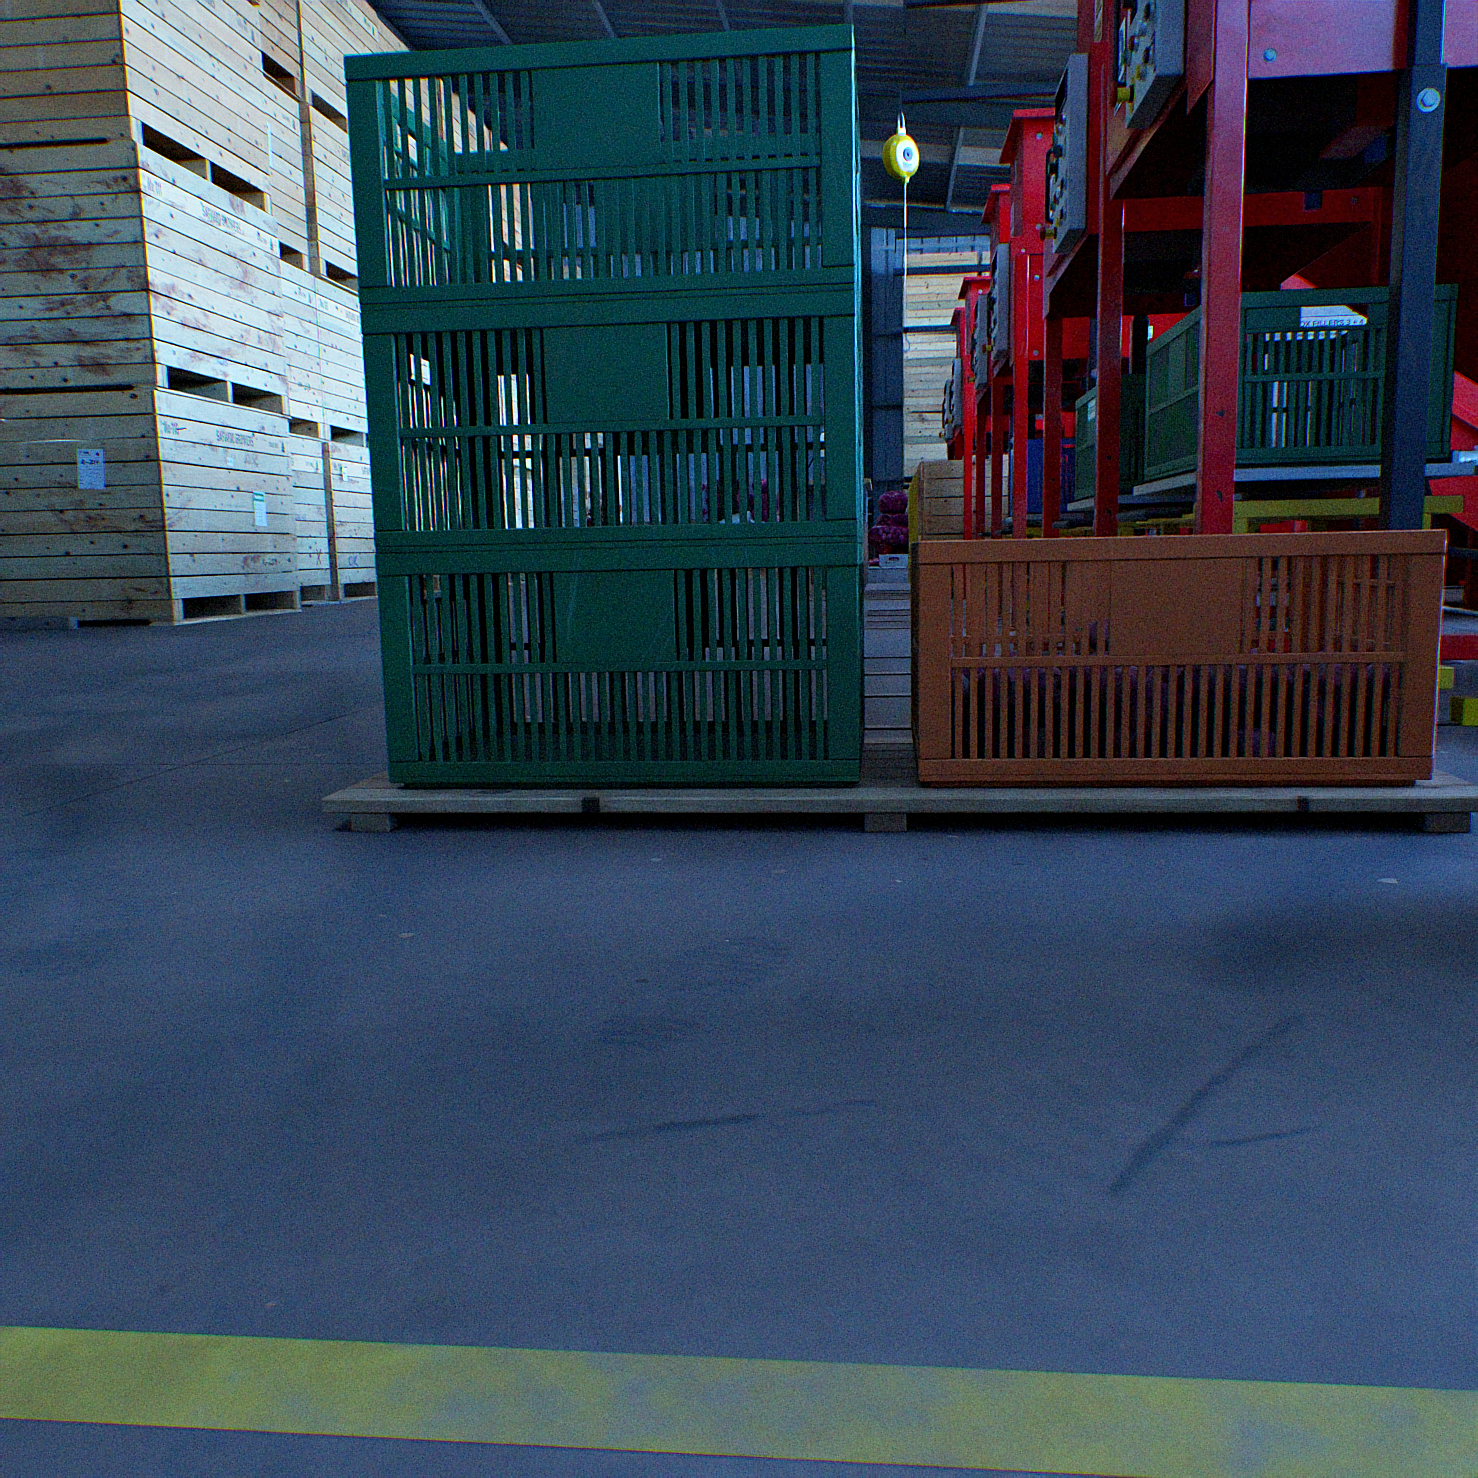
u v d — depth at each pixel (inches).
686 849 58.88
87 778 82.11
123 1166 29.12
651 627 63.10
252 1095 32.83
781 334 60.51
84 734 103.45
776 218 74.44
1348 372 88.53
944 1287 23.65
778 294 60.12
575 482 860.89
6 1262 25.21
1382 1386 20.59
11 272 297.76
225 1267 24.86
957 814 65.23
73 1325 23.07
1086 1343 21.90
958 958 42.48
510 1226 26.14
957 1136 29.68
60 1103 32.60
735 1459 19.30
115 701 127.81
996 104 664.50
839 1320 22.71
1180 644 60.63
